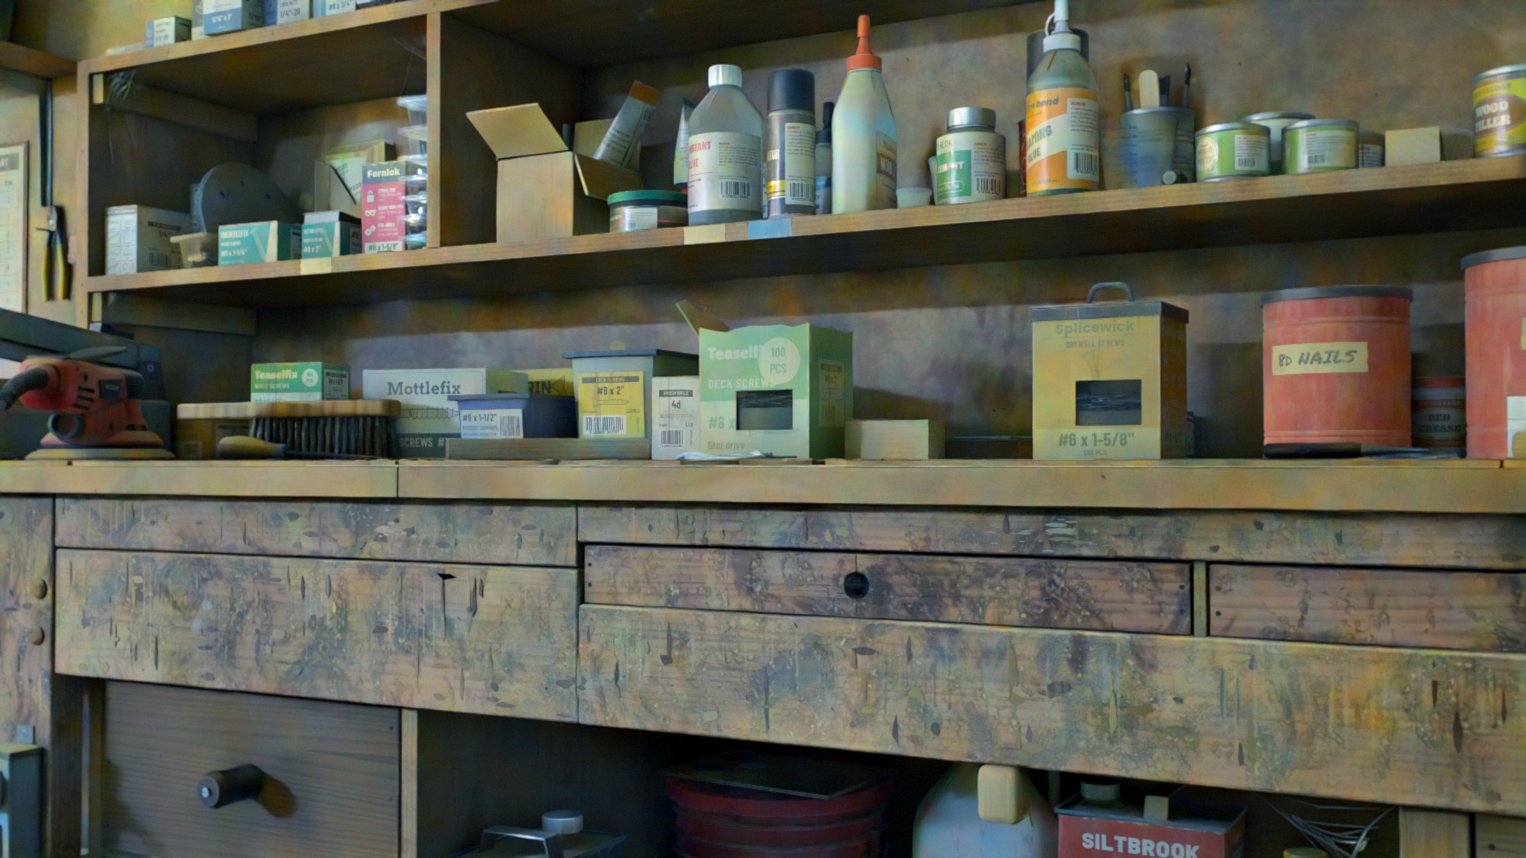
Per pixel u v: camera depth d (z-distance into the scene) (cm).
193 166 209.1
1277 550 93.3
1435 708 89.1
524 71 180.7
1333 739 91.7
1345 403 127.7
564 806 149.7
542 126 160.6
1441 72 144.9
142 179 201.4
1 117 246.9
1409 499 86.9
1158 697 96.7
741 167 151.3
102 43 235.8
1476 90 120.9
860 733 106.4
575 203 163.1
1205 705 95.3
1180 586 96.6
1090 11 161.1
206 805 134.9
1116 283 141.0
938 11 167.2
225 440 171.4
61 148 239.9
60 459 154.2
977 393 166.3
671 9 166.3
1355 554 91.2
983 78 166.6
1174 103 156.8
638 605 115.8
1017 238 147.7
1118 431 135.9
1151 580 97.5
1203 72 155.4
